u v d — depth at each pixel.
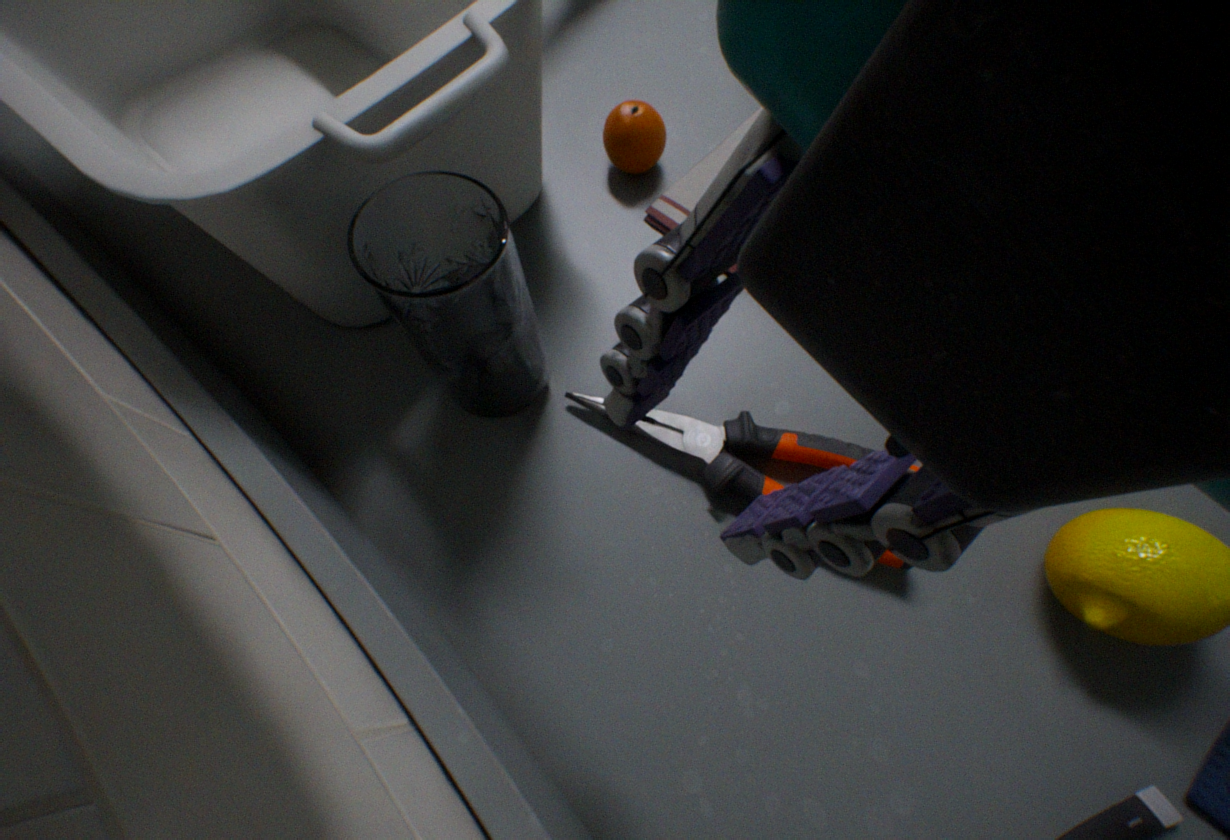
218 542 0.253
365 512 0.382
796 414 0.392
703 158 0.484
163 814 0.133
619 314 0.145
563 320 0.437
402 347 0.435
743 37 0.063
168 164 0.514
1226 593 0.284
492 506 0.378
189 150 0.521
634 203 0.480
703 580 0.350
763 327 0.422
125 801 0.129
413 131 0.296
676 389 0.405
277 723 0.186
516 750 0.292
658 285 0.123
